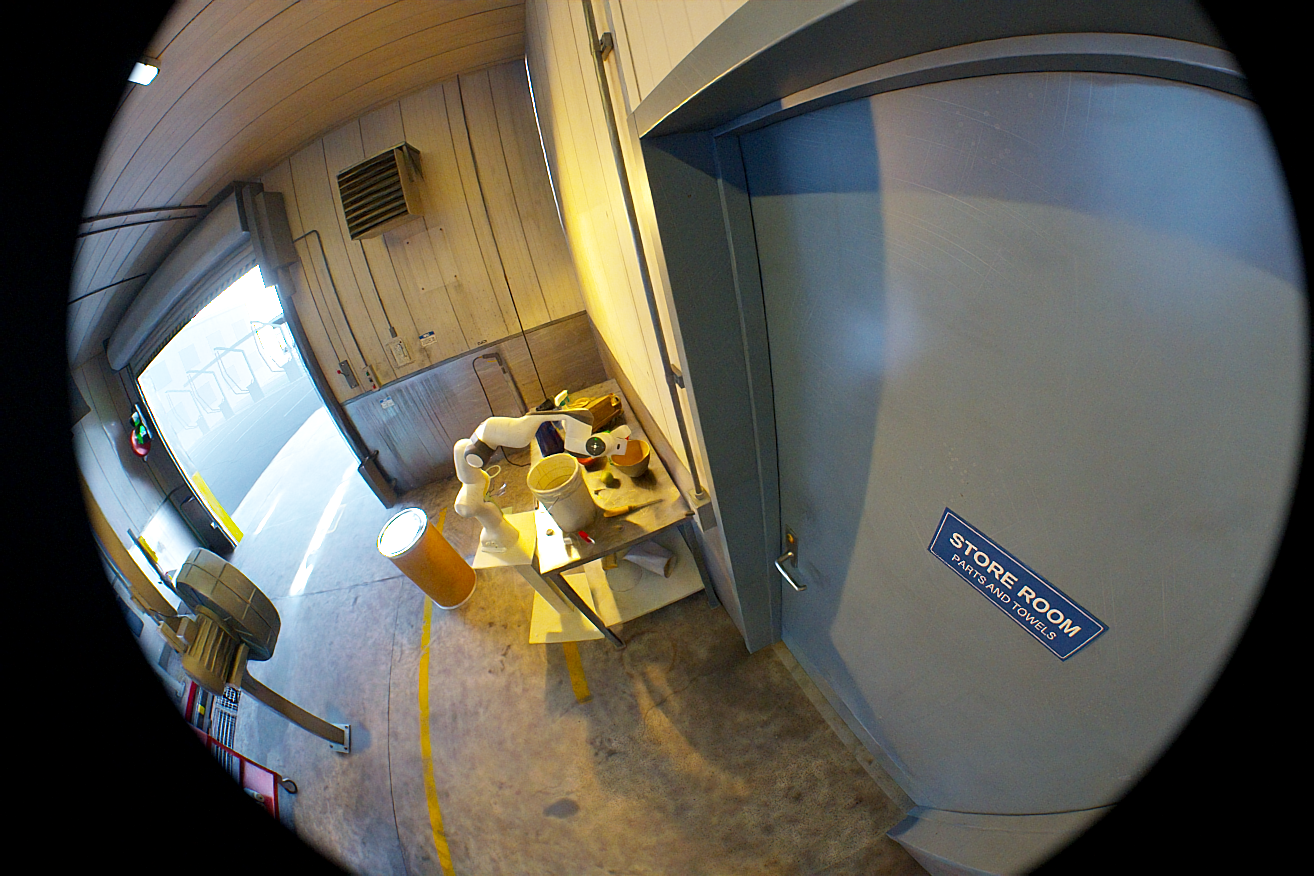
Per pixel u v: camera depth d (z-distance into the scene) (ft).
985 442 1.013
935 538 1.331
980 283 0.894
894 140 0.981
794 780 2.441
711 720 3.606
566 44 2.534
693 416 2.487
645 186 1.788
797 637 3.868
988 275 0.857
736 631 5.030
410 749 2.419
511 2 4.407
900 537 1.591
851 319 1.547
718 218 1.953
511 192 8.509
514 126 7.866
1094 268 0.518
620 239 2.960
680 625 5.311
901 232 1.126
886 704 1.994
